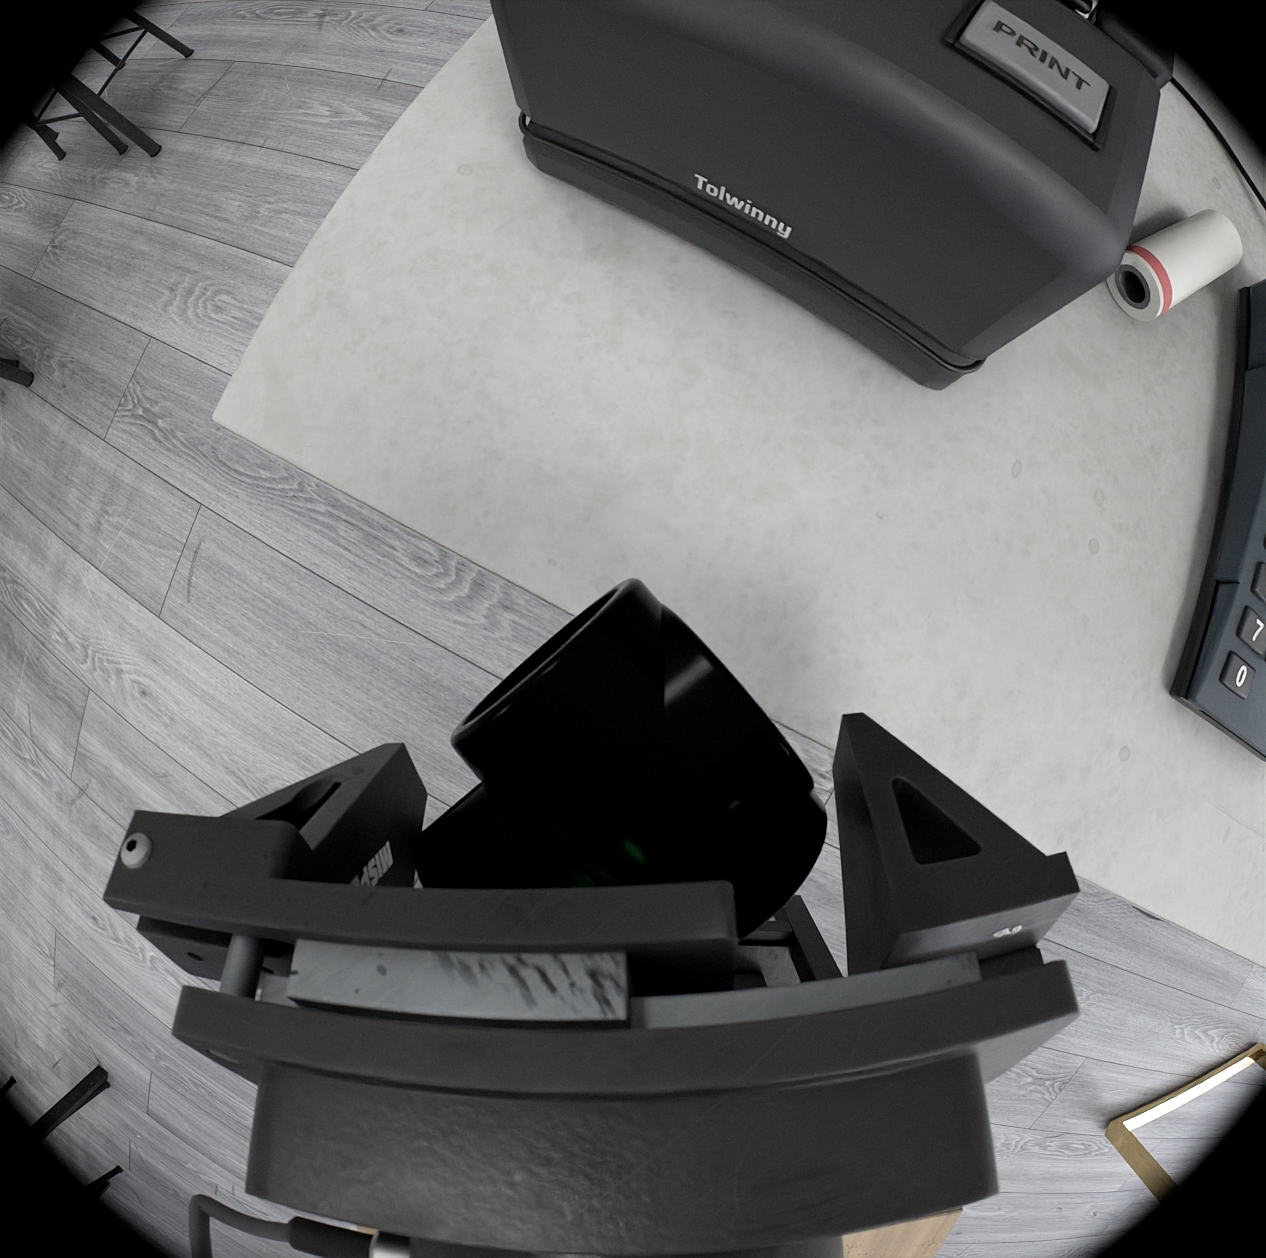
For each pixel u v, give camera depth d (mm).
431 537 196
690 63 103
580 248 191
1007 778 196
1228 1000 958
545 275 192
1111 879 198
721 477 194
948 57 86
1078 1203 984
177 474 934
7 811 964
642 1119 58
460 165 190
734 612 195
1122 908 948
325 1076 61
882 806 109
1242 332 181
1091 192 87
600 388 193
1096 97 82
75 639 947
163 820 84
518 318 192
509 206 191
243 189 913
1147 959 952
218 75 900
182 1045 978
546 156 168
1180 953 952
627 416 193
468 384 193
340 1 892
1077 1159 975
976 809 105
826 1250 53
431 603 938
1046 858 95
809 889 949
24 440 934
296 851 84
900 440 193
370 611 939
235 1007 63
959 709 196
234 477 933
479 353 193
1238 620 171
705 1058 59
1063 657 195
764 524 194
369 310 193
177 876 77
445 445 194
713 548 194
